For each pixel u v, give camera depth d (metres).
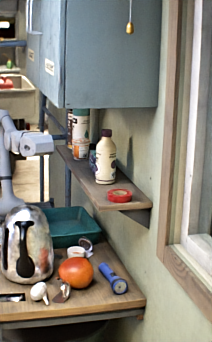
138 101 1.477
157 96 1.488
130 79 1.453
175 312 1.439
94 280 1.776
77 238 2.008
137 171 1.701
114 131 1.928
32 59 1.871
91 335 1.810
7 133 1.882
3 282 1.732
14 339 1.742
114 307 1.645
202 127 1.346
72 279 1.660
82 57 1.400
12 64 7.846
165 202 1.444
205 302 1.220
